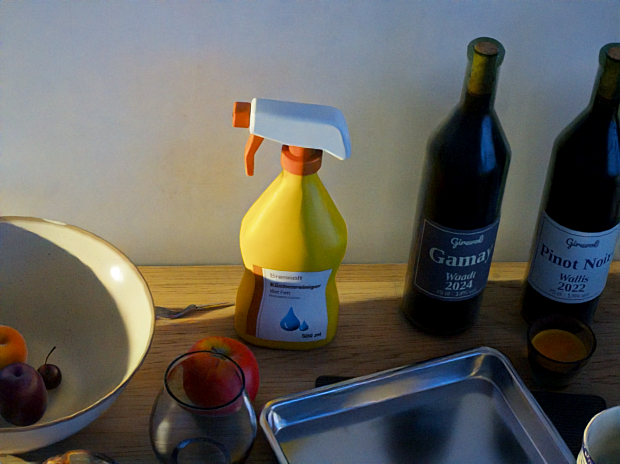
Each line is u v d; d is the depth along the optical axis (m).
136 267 1.400
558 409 1.445
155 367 1.454
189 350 1.402
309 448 1.390
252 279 1.436
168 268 1.548
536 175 1.524
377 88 1.439
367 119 1.461
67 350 1.443
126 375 1.351
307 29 1.390
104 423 1.401
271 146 1.472
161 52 1.391
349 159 1.490
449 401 1.442
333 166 1.494
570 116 1.480
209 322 1.500
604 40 1.426
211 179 1.491
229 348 1.400
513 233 1.571
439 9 1.388
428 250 1.442
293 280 1.423
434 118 1.467
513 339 1.512
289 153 1.354
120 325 1.409
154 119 1.439
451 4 1.386
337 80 1.429
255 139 1.345
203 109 1.436
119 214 1.508
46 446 1.377
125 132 1.445
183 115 1.439
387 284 1.554
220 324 1.499
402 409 1.431
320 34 1.394
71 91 1.410
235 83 1.421
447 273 1.449
